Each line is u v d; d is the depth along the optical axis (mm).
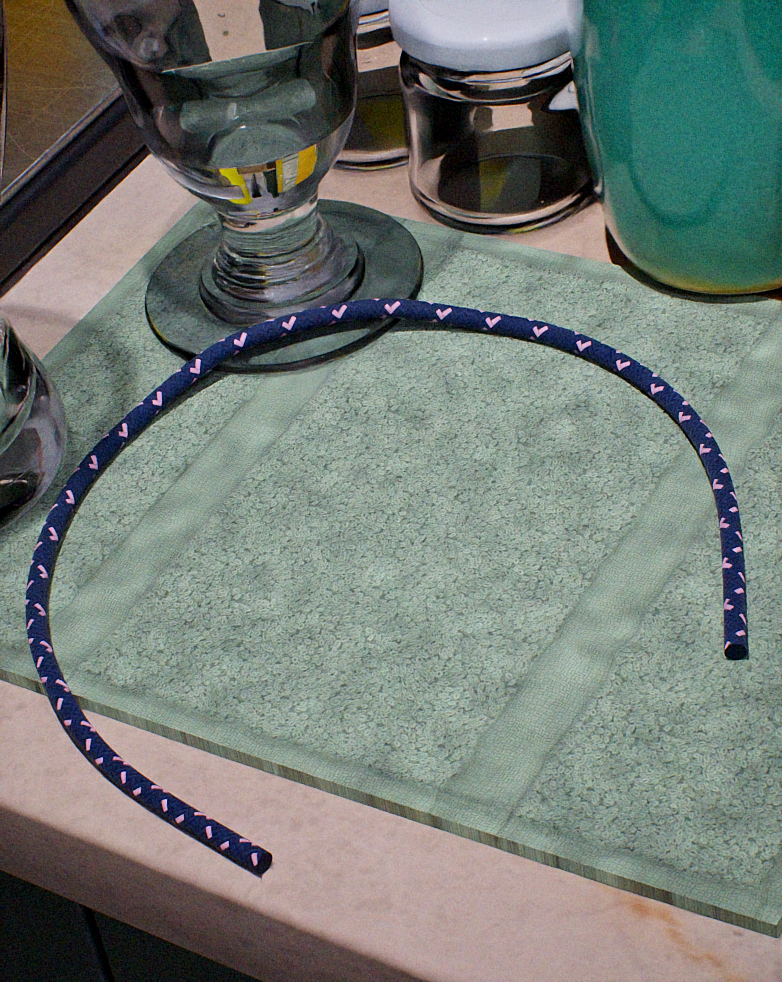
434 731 583
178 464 665
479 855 560
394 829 569
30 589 629
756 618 595
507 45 682
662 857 547
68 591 634
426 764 576
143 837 577
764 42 630
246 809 579
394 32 700
